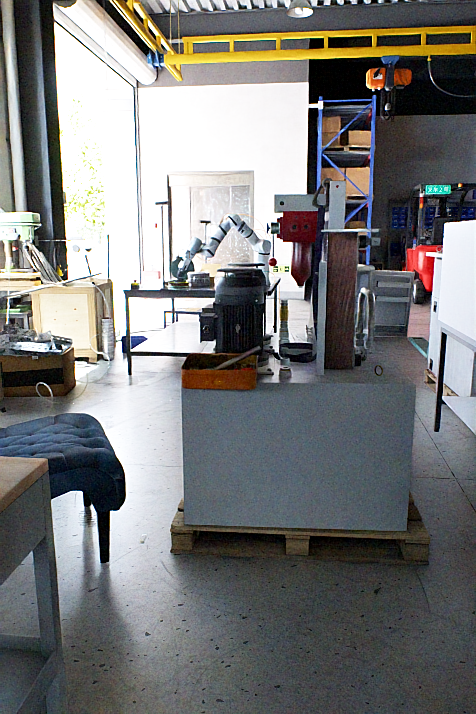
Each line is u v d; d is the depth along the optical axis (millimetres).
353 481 2200
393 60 7295
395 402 2124
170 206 11642
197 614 1928
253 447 2200
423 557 2205
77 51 8780
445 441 3550
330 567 2202
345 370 2333
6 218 5939
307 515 2242
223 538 2417
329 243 2168
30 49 6595
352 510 2225
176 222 11694
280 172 11056
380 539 2404
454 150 13629
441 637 1810
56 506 2705
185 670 1677
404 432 2146
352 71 13306
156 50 7454
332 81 13464
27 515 938
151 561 2246
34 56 6606
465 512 2635
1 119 6337
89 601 1997
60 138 7156
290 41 10555
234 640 1803
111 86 10862
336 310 2219
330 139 11158
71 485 2093
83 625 1873
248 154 11057
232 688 1609
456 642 1787
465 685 1613
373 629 1851
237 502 2252
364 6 10142
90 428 2452
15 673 1039
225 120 10978
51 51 6940
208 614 1928
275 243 11345
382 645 1777
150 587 2078
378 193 14035
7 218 5938
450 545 2354
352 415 2146
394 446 2160
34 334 4619
